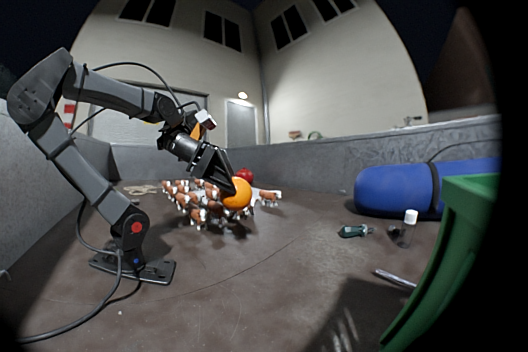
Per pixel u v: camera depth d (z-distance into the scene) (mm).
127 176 1146
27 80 73
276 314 104
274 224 421
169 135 316
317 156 768
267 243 315
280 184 1007
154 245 297
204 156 262
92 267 155
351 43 1719
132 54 2276
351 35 1670
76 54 1670
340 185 616
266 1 3659
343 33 1812
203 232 391
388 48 1083
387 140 401
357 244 200
